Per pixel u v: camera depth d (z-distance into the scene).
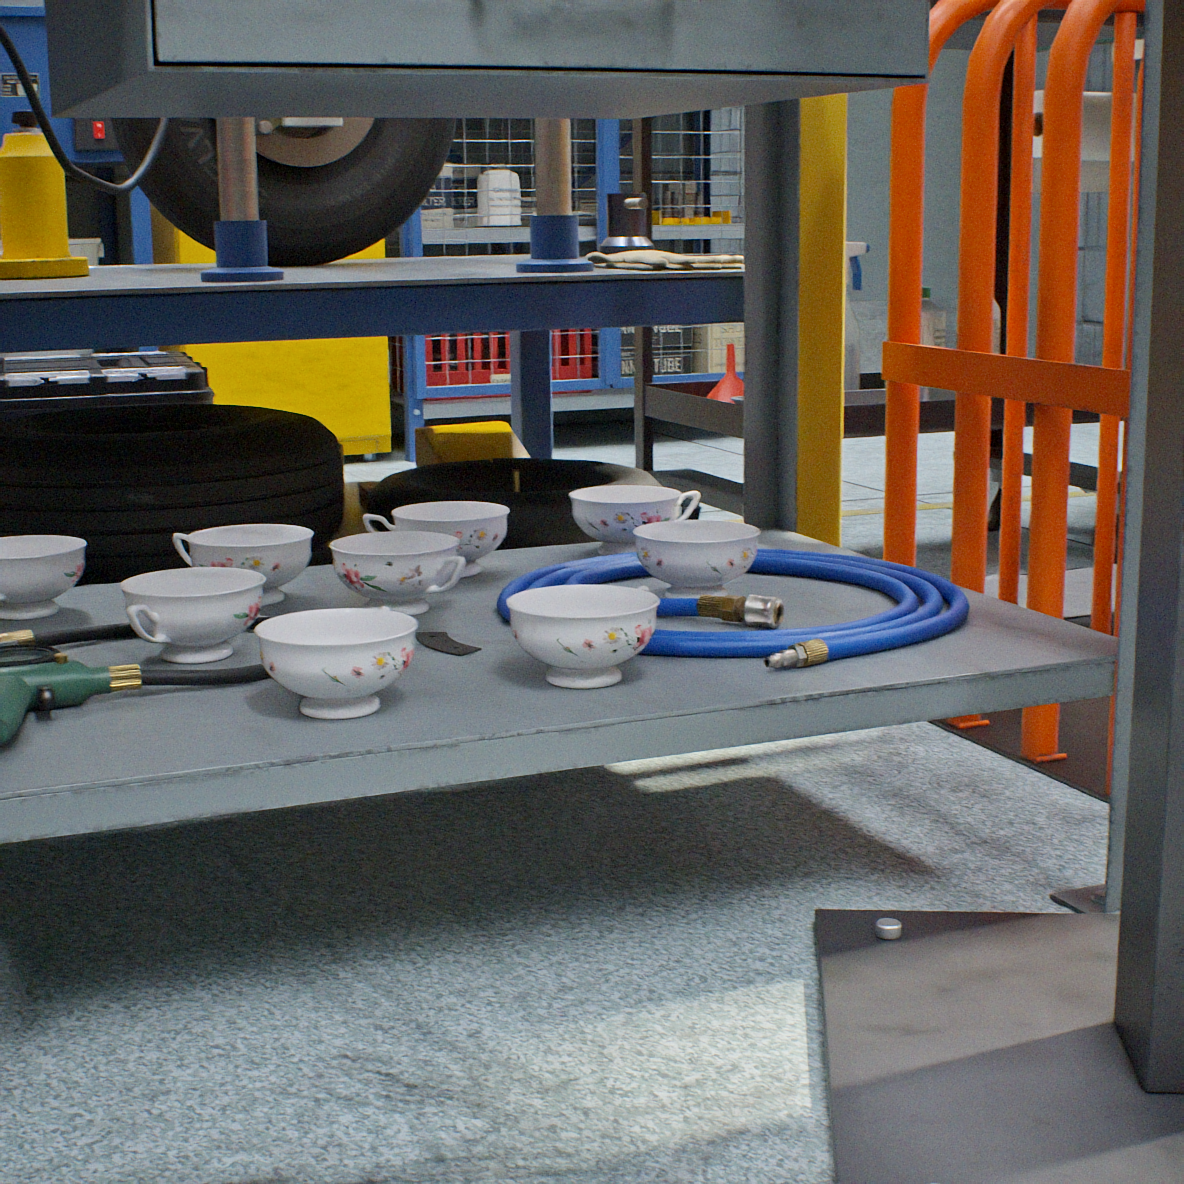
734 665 1.288
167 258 3.690
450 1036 1.166
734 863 1.469
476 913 1.371
